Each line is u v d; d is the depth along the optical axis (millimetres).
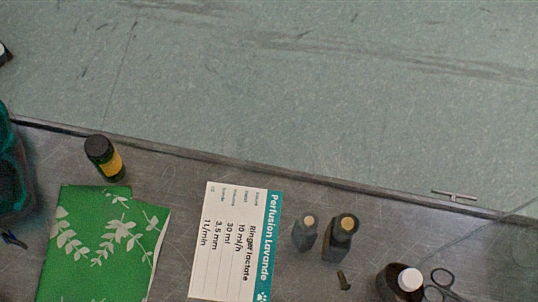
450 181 1732
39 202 819
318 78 1840
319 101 1814
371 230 809
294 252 798
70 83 1828
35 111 1796
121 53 1864
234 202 820
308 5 1927
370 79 1840
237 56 1863
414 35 1893
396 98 1819
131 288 779
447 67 1856
